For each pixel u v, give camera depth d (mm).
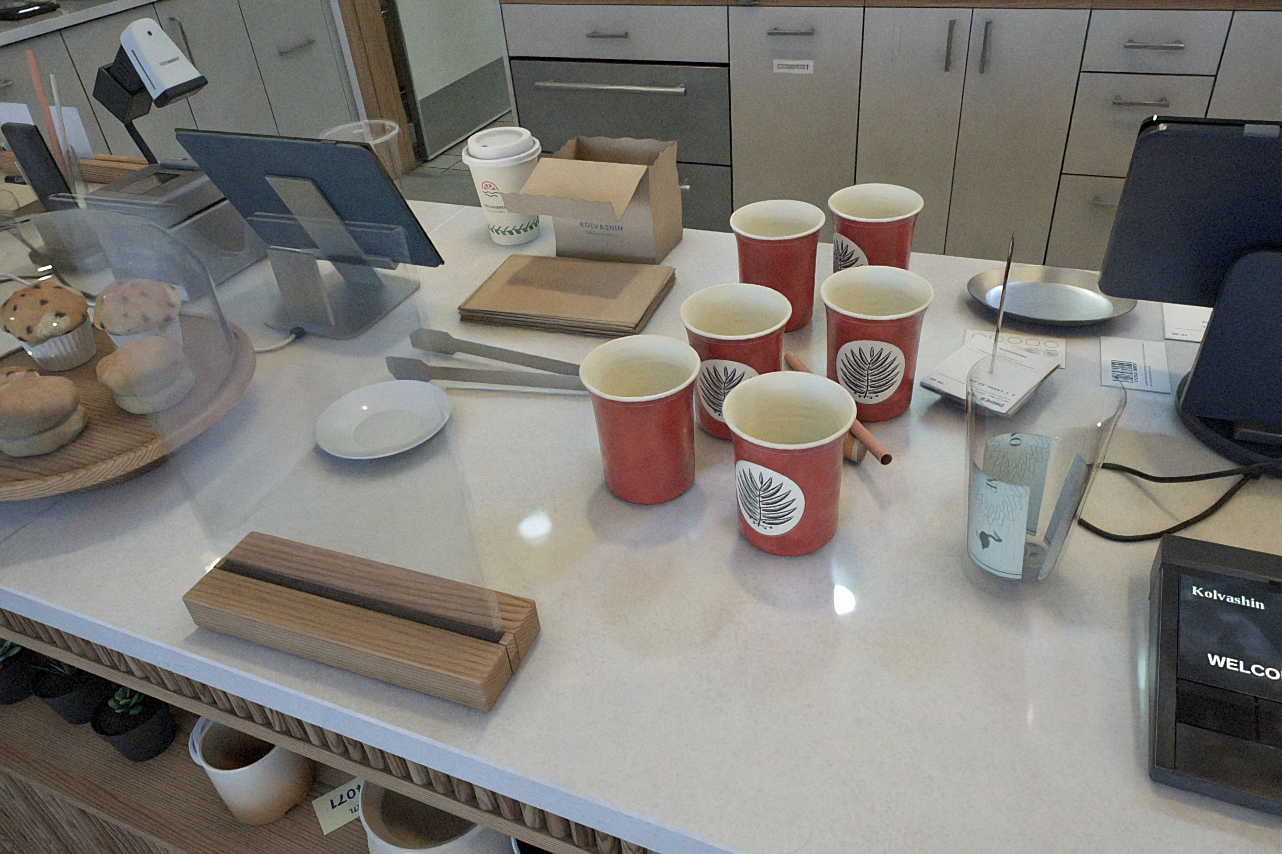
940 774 519
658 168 1032
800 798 514
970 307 935
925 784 515
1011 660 578
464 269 1100
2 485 712
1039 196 2408
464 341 918
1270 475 698
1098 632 591
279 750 1001
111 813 1061
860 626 610
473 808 659
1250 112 2120
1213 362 703
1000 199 2452
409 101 4040
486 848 914
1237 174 633
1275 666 526
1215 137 612
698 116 2660
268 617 614
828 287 774
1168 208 682
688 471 724
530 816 634
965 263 1013
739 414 656
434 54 4087
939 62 2324
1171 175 652
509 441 810
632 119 2749
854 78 2428
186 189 1049
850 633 606
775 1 2399
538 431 819
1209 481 697
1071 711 545
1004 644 589
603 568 673
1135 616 599
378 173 886
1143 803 496
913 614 615
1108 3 2111
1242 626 547
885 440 769
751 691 575
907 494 712
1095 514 678
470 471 779
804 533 651
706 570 663
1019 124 2330
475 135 1109
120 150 2972
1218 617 553
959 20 2253
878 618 614
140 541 739
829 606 626
